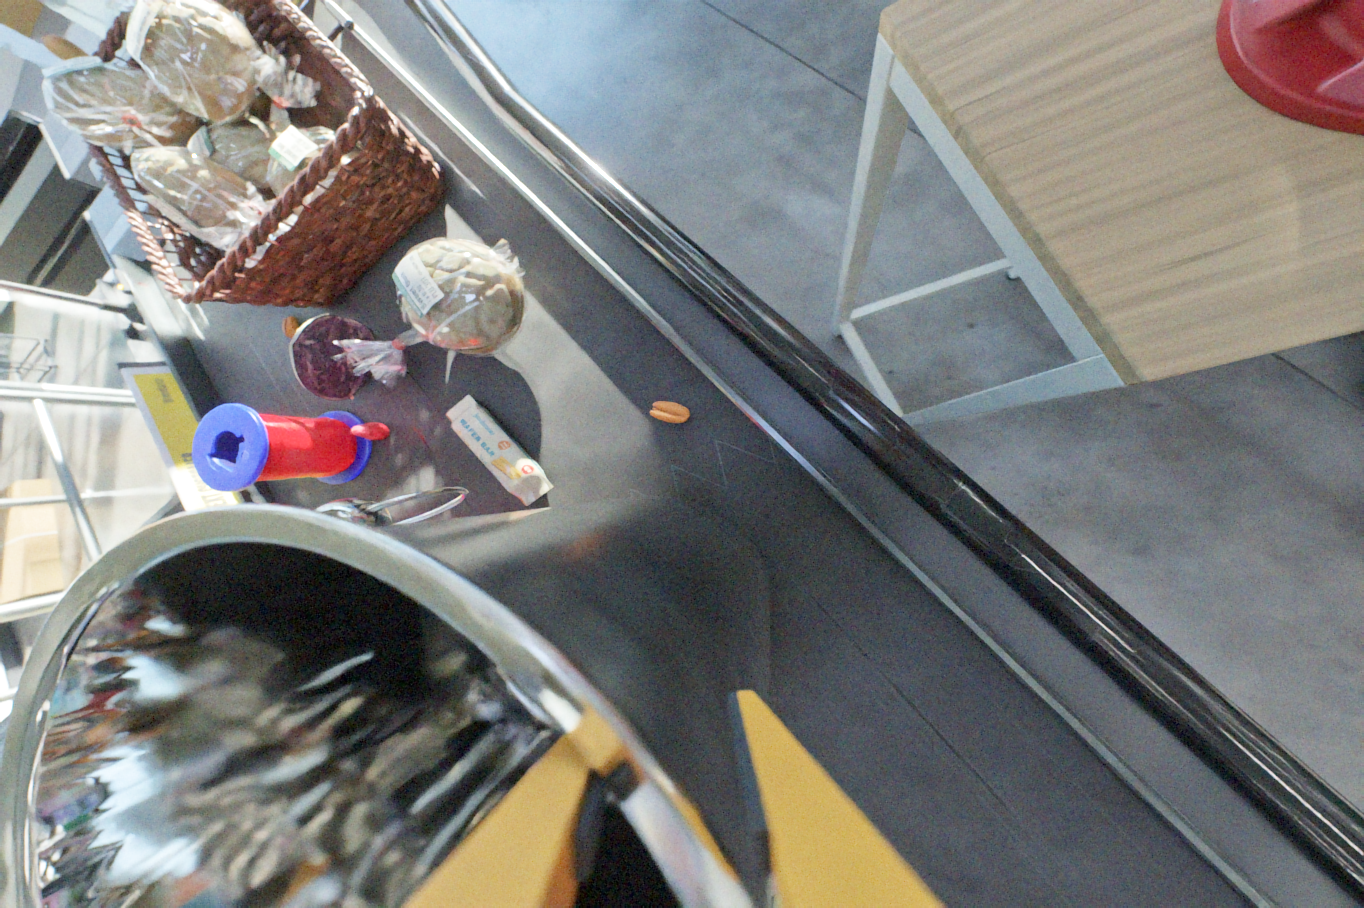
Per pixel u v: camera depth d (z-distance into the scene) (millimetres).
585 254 287
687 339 287
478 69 328
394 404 375
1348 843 161
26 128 662
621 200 280
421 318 278
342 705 171
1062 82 241
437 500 353
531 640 59
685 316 288
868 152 393
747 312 248
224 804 136
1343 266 201
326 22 436
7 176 699
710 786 72
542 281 328
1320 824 164
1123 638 185
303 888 134
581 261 317
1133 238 227
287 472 337
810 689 249
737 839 70
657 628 98
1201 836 175
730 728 91
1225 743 173
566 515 156
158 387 446
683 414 277
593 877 146
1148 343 223
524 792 54
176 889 121
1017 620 219
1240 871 172
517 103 315
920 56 267
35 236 787
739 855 68
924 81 271
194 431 435
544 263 329
